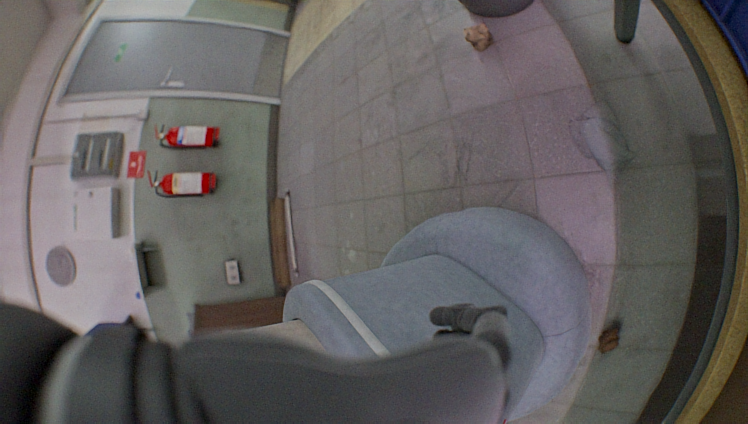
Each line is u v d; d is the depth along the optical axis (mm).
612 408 160
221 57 1336
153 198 1093
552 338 237
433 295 284
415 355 53
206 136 1214
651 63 120
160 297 1066
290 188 1478
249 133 1559
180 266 1201
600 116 264
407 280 306
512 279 308
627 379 163
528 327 254
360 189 900
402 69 692
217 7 1188
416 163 684
